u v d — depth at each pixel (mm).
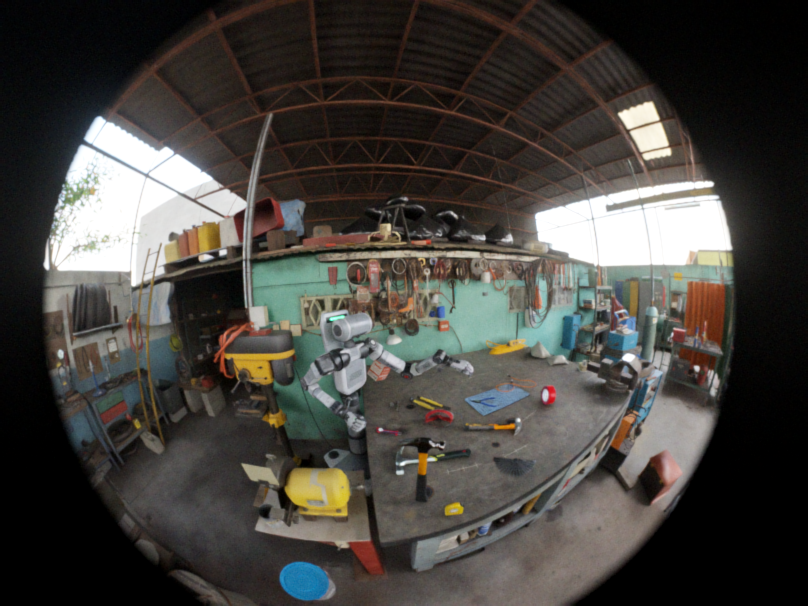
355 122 2675
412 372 1346
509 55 784
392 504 493
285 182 4551
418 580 407
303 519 422
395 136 3211
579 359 2622
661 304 1737
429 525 387
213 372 3207
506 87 1421
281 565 399
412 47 1015
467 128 2729
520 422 805
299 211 2731
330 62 1198
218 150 2257
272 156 3203
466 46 865
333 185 5330
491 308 2142
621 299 3237
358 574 459
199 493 699
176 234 1654
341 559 575
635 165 1284
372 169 4635
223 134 1884
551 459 513
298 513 446
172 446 1048
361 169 4589
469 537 533
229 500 809
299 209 2741
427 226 2878
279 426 1401
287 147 3051
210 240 1722
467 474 593
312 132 2767
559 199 5030
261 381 1308
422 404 1156
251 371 1289
